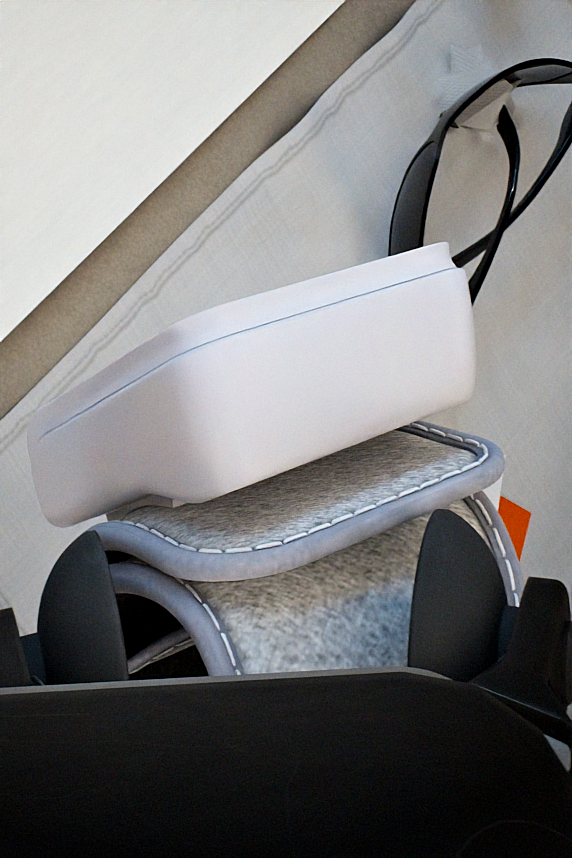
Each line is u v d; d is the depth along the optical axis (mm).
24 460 541
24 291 539
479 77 630
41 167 549
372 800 55
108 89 563
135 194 561
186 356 237
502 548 279
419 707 63
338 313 251
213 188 581
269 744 60
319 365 247
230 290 581
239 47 588
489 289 636
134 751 61
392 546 266
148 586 252
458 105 597
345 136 608
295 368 244
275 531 248
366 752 59
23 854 53
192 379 237
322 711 63
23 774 59
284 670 242
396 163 619
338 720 62
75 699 67
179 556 244
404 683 65
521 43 651
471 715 63
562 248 655
